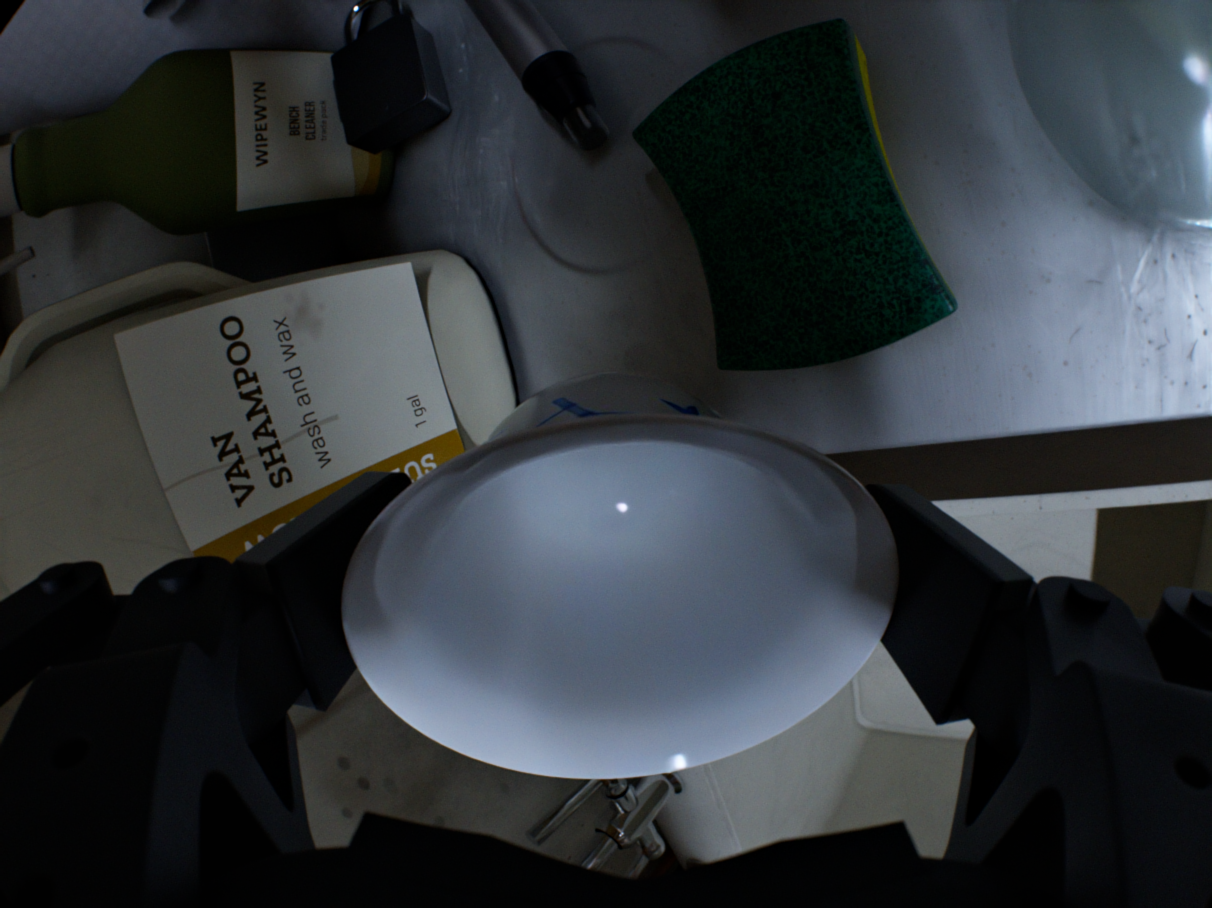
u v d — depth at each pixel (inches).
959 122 3.72
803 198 4.22
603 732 3.42
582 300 7.71
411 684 2.66
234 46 6.19
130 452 4.10
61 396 3.41
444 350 7.90
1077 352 3.89
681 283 6.56
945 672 1.98
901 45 3.66
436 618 2.88
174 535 4.58
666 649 3.90
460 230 8.78
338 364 6.39
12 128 3.61
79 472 3.55
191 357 4.67
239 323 5.16
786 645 3.20
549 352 8.61
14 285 5.47
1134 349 3.45
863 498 2.02
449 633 3.02
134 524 4.13
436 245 9.39
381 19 7.72
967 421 4.97
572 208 7.09
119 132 4.45
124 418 4.04
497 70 6.73
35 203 3.70
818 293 4.54
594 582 4.44
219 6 5.17
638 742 3.41
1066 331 3.90
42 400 3.25
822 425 6.16
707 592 4.05
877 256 4.04
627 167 6.27
